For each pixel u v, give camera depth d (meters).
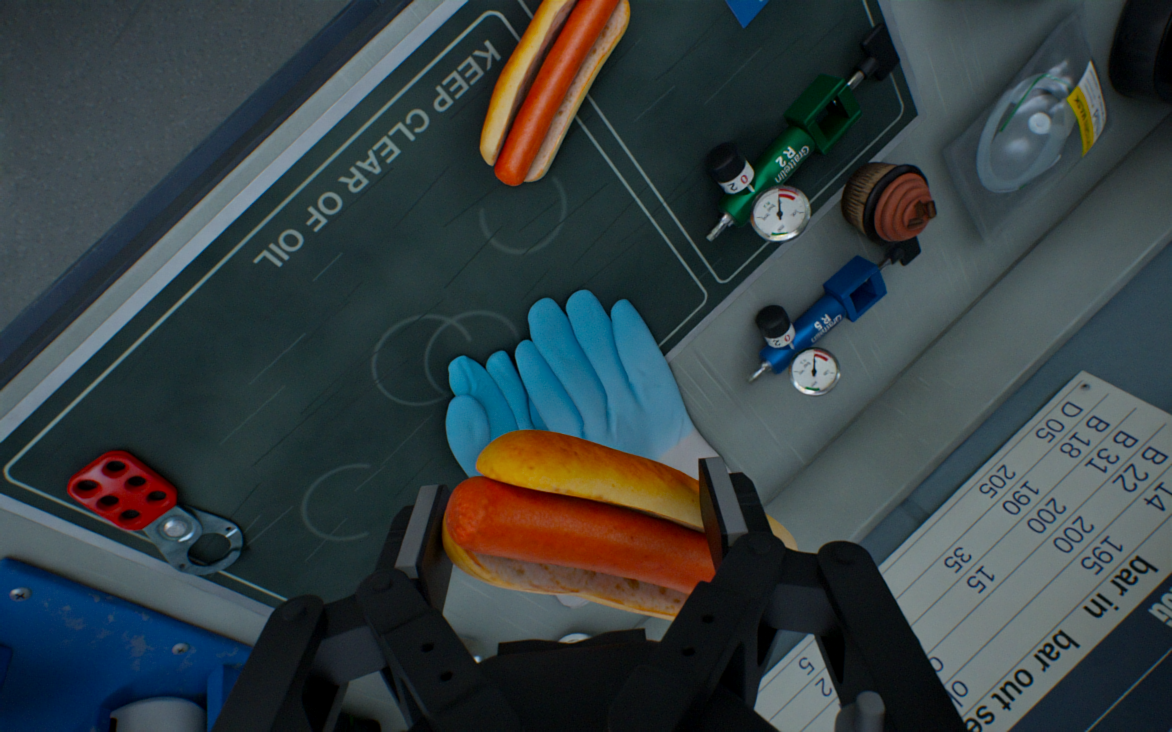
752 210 0.507
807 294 0.623
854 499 0.684
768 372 0.619
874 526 0.673
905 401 0.714
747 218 0.525
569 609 0.674
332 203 0.417
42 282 1.141
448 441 0.514
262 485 0.479
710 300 0.578
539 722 0.133
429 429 0.517
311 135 0.396
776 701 0.640
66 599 0.444
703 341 0.595
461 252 0.466
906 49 0.550
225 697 0.495
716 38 0.476
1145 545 0.557
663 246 0.534
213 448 0.452
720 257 0.562
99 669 0.476
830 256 0.615
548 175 0.469
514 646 0.151
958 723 0.124
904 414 0.707
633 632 0.152
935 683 0.132
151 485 0.438
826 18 0.506
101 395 0.409
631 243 0.520
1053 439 0.640
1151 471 0.584
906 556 0.651
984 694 0.558
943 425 0.678
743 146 0.525
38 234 1.110
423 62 0.404
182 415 0.434
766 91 0.512
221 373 0.433
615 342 0.547
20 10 0.985
